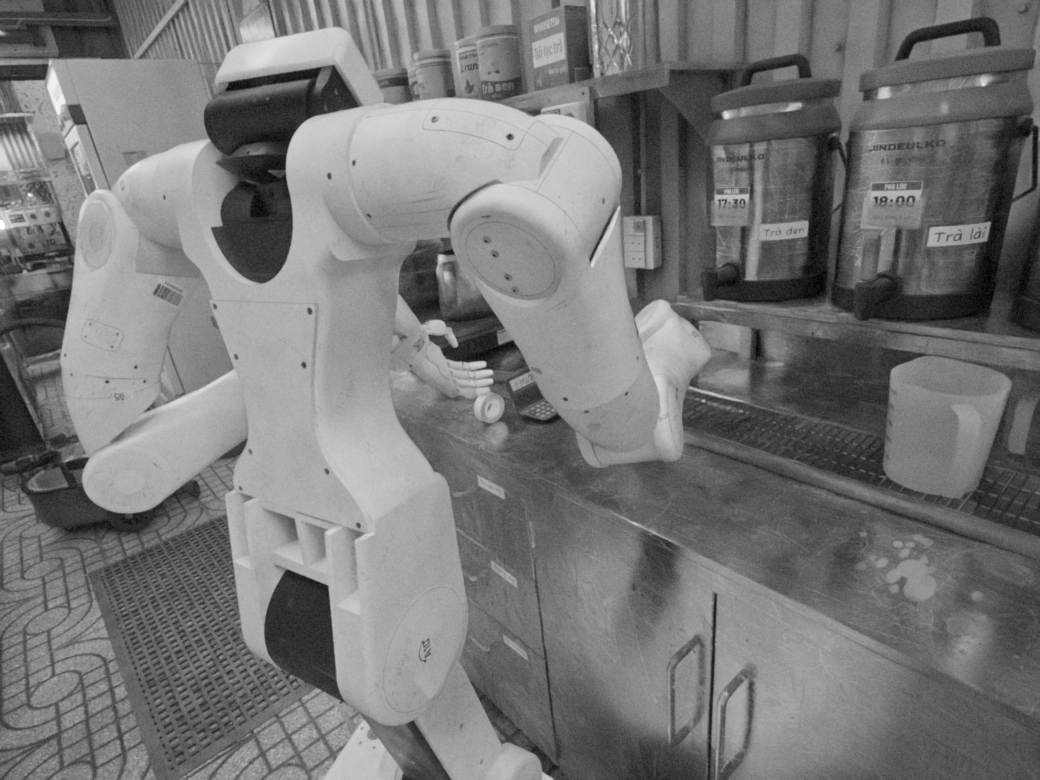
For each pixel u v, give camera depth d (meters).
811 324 0.873
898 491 0.738
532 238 0.364
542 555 0.967
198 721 1.535
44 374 5.040
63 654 1.832
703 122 1.121
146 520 2.455
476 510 1.097
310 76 0.474
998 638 0.526
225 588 2.050
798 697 0.645
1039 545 0.600
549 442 0.981
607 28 1.042
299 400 0.498
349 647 0.526
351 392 0.522
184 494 2.728
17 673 1.777
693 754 0.833
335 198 0.413
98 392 0.601
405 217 0.402
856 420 0.932
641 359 0.468
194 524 2.471
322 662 0.554
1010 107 0.670
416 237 0.430
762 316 0.929
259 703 1.575
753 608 0.641
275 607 0.594
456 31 1.653
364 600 0.505
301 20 2.295
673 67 0.947
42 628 1.958
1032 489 0.683
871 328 0.812
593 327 0.414
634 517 0.759
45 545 2.445
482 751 0.780
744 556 0.666
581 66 1.190
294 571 0.582
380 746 1.008
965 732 0.511
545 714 1.174
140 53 4.184
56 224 4.779
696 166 1.256
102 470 0.627
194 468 0.675
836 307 0.873
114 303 0.581
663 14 1.174
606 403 0.465
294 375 0.492
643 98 1.257
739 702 0.722
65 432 3.664
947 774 0.538
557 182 0.364
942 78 0.677
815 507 0.735
